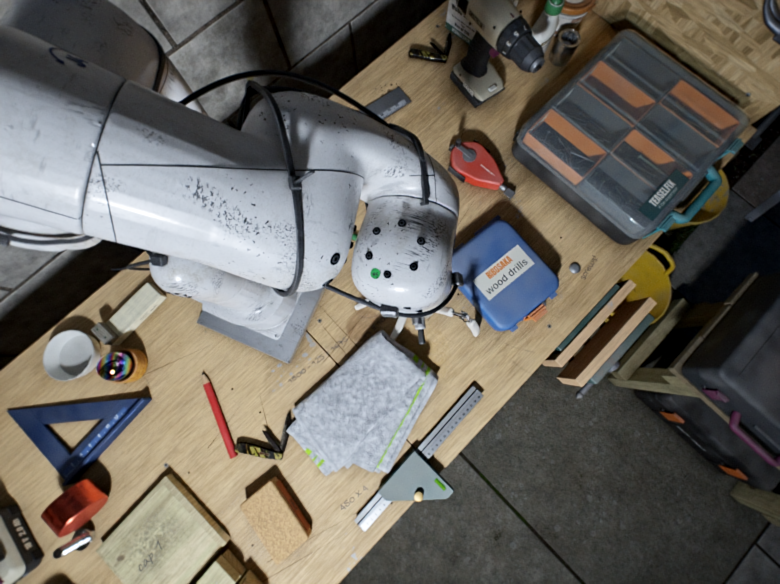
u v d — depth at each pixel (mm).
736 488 1376
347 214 218
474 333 631
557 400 1458
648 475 1400
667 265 1568
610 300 672
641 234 647
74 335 656
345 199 215
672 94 713
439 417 631
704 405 1262
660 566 1337
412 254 243
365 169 236
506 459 1414
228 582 547
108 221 160
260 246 190
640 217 668
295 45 944
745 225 1602
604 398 1458
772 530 1359
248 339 643
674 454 1414
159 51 257
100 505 590
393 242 246
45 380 648
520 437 1430
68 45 207
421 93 761
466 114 751
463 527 1367
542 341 656
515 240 652
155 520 581
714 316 1142
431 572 1338
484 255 647
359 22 1049
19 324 954
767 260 1570
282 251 196
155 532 578
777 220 1606
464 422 629
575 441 1426
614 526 1365
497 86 727
